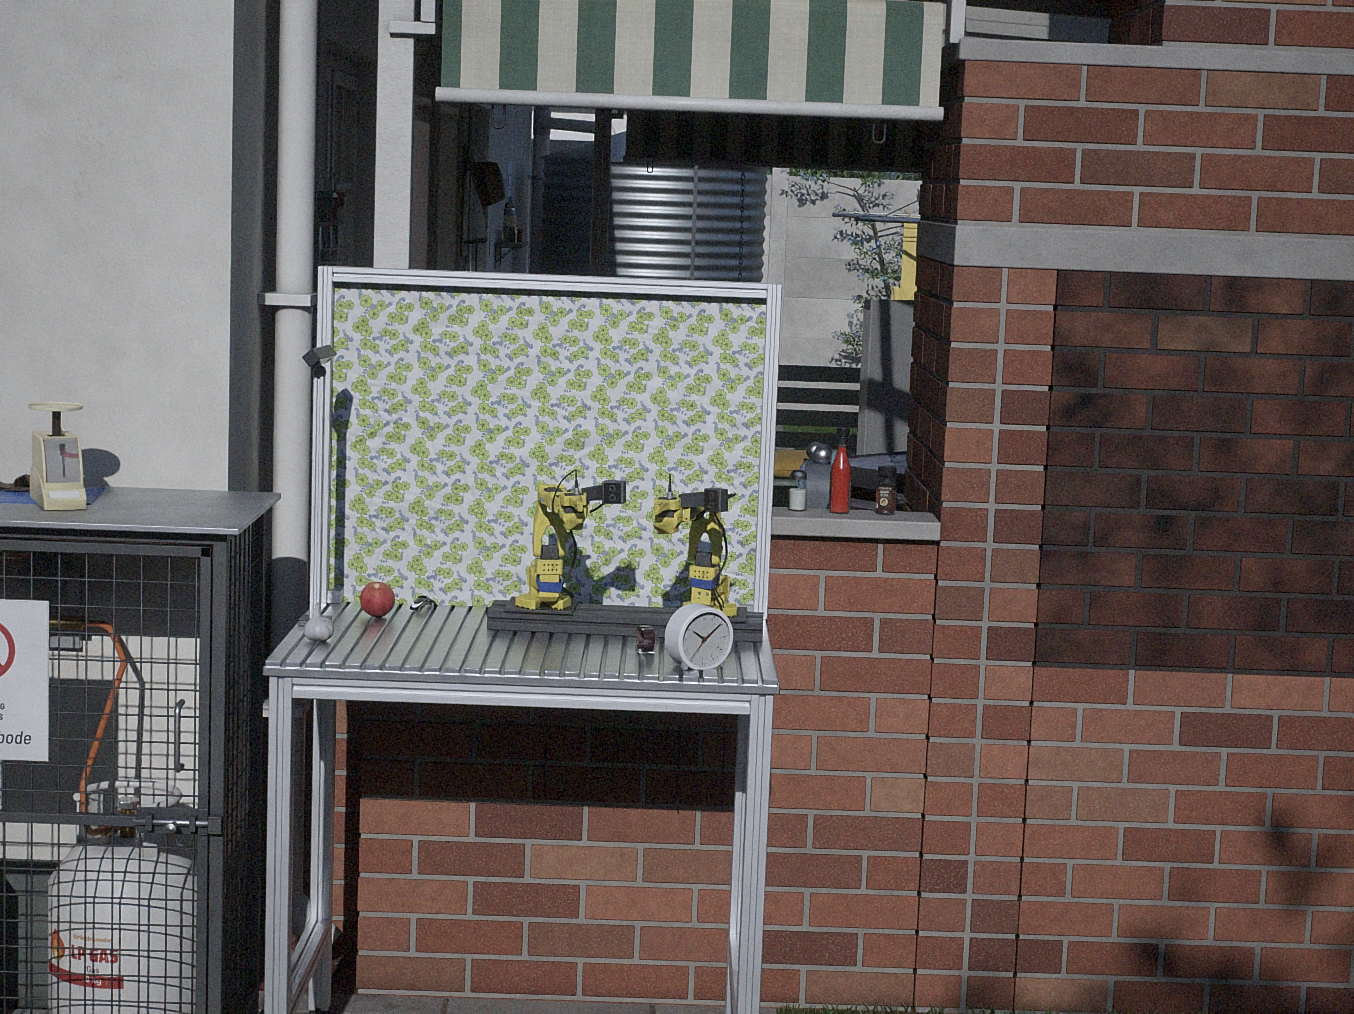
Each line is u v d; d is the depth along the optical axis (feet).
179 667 15.523
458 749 16.398
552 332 15.633
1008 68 15.808
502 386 15.680
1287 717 16.454
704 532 14.871
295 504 16.520
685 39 15.871
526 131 49.754
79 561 15.416
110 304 15.189
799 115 15.929
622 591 15.876
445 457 15.743
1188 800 16.526
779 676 16.359
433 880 16.531
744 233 47.036
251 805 15.388
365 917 16.562
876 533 16.130
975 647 16.354
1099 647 16.367
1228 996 16.728
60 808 15.643
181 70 14.991
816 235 58.797
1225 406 16.142
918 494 17.525
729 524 15.817
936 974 16.686
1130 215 15.955
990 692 16.399
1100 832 16.547
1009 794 16.503
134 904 14.407
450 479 15.764
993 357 16.078
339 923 17.376
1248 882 16.611
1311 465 16.210
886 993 16.687
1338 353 16.106
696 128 36.095
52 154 15.052
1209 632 16.375
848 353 59.216
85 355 15.232
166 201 15.103
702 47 15.880
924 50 15.904
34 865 15.667
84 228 15.119
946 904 16.603
